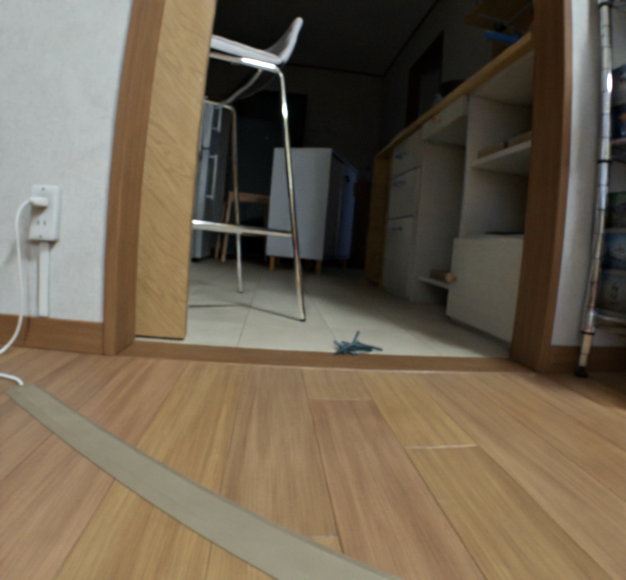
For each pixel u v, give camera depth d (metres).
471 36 2.521
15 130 0.648
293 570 0.261
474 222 1.369
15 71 0.636
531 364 0.847
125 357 0.706
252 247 5.066
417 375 0.763
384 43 4.068
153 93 0.792
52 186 0.648
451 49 2.854
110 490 0.330
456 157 1.809
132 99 0.675
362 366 0.789
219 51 1.049
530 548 0.297
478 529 0.324
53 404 0.466
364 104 4.955
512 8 1.919
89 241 0.688
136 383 0.592
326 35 4.002
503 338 1.031
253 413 0.536
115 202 0.680
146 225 0.818
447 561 0.284
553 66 0.801
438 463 0.439
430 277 1.802
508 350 1.018
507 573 0.270
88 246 0.689
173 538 0.285
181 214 0.825
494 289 1.095
